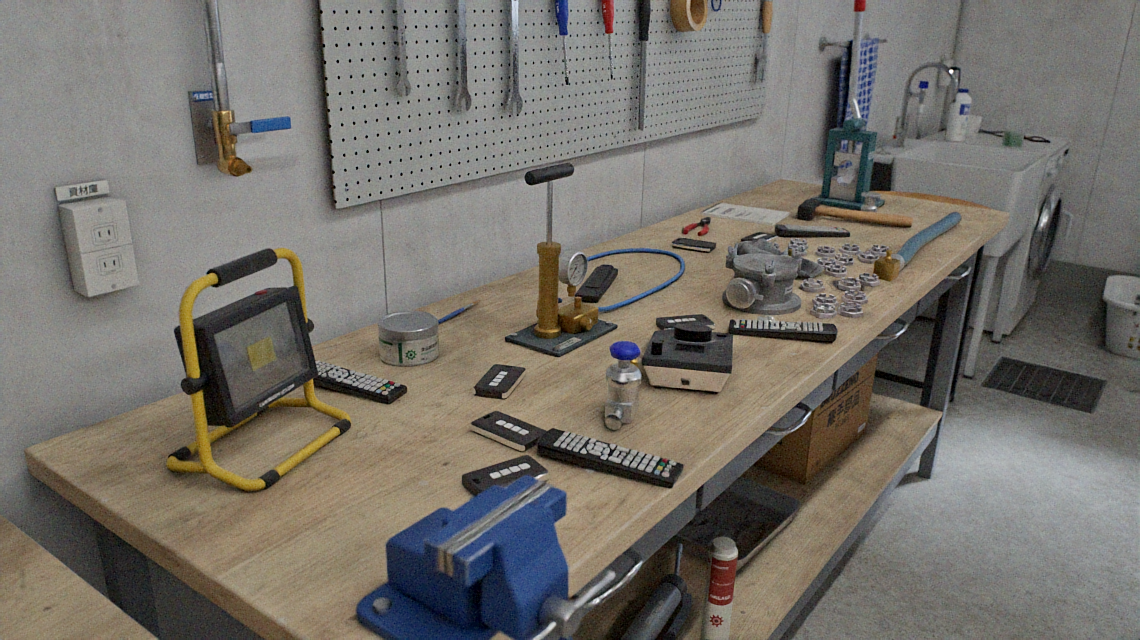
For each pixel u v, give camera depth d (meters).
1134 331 4.149
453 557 0.765
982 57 4.515
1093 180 4.369
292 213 1.489
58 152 1.167
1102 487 2.890
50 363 1.222
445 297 1.849
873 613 2.273
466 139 1.755
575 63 1.983
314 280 1.560
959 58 4.581
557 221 2.109
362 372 1.433
